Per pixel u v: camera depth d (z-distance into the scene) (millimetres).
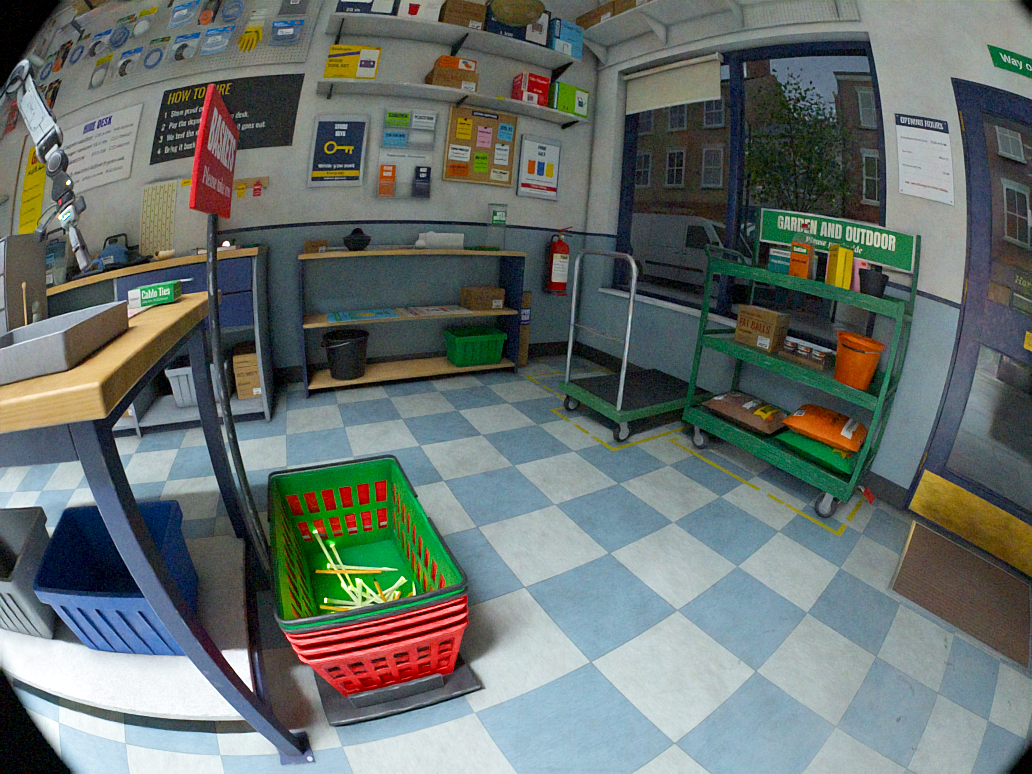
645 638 864
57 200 211
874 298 1066
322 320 2080
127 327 326
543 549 1193
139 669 306
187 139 1374
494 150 2487
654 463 1754
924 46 675
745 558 1146
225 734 380
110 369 202
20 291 235
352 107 1904
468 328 2788
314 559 821
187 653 278
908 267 1172
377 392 2271
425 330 2676
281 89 1603
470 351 2598
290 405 1967
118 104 909
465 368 2591
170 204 1396
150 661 342
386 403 2136
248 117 1561
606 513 1392
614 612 955
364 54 1651
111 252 1157
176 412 1495
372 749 496
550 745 572
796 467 1411
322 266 2173
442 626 600
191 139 1392
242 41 1204
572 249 3089
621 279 3035
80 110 678
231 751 348
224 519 1037
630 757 536
